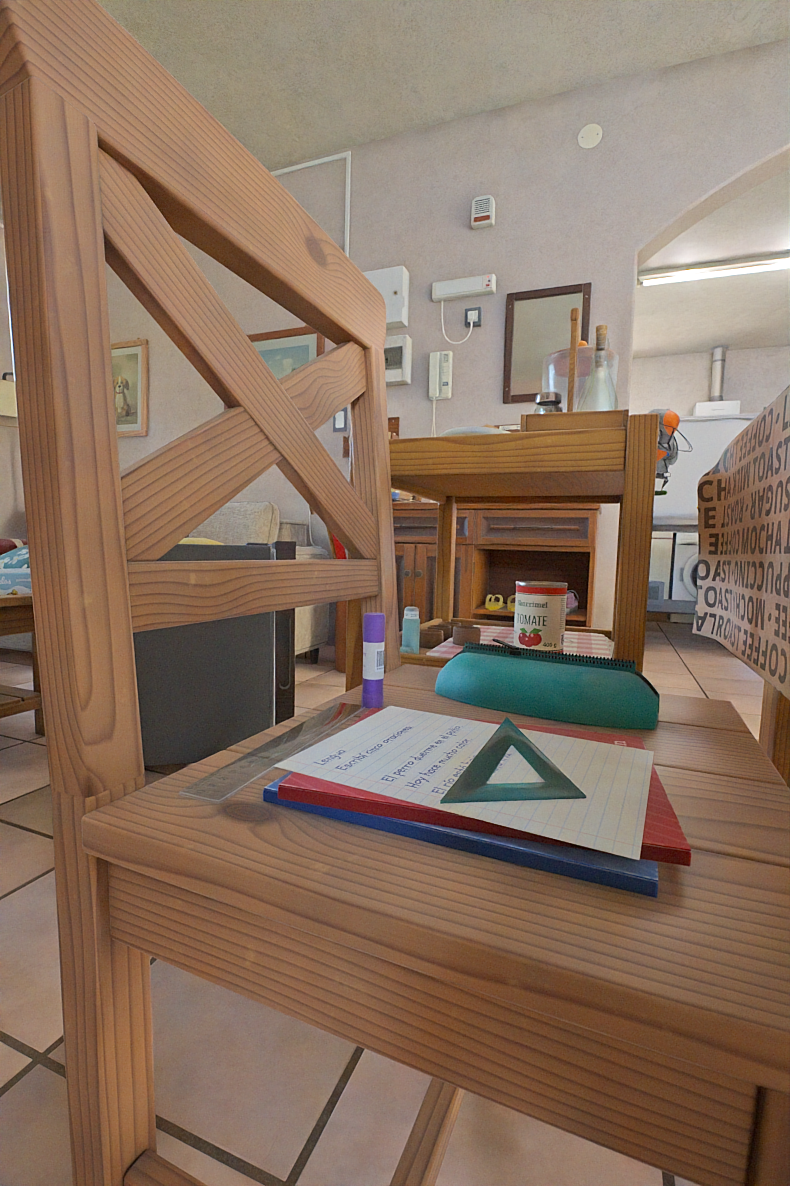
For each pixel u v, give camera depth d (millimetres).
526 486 953
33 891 913
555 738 389
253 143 2612
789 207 2957
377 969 243
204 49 2103
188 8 1934
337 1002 253
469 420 2515
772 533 559
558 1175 511
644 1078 200
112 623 316
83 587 300
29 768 1410
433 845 273
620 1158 526
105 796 308
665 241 2278
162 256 366
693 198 2124
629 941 207
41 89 282
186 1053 628
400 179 2546
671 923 218
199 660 1397
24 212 287
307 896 235
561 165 2289
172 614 367
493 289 2395
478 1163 520
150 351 3160
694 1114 194
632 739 392
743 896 236
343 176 2648
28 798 1245
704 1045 176
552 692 487
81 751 299
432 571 2294
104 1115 319
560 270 2323
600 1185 502
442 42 2053
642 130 2168
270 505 2596
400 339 2531
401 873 249
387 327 2595
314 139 2578
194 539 2287
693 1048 177
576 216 2283
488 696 514
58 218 290
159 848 269
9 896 897
